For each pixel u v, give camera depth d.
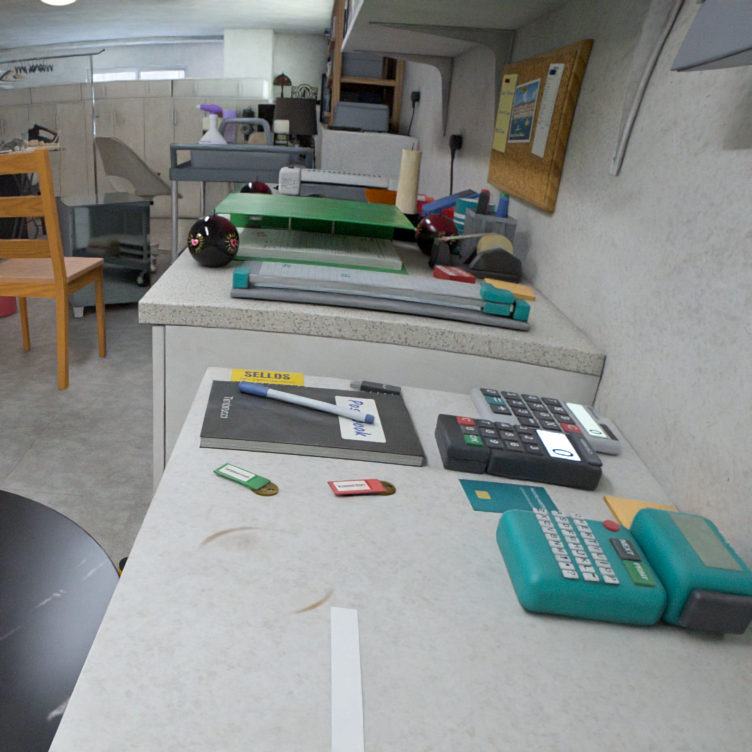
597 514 0.548
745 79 0.480
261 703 0.395
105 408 2.668
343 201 1.149
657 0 0.581
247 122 2.174
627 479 0.599
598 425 0.656
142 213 3.382
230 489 0.584
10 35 6.158
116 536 1.963
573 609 0.430
